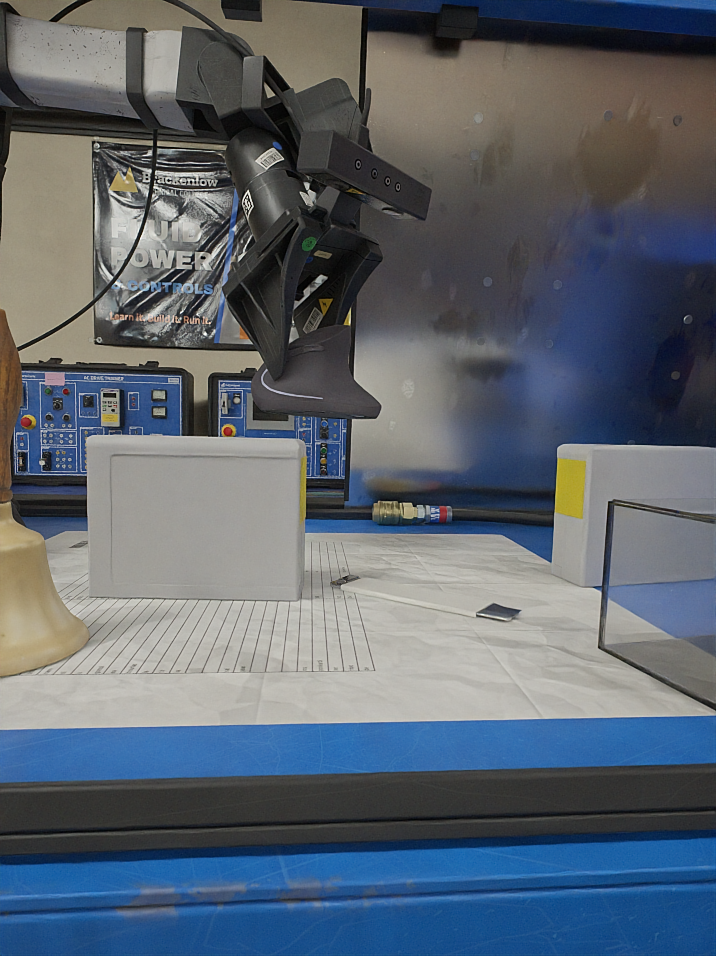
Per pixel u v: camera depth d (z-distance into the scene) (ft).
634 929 0.514
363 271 1.702
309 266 1.680
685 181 2.061
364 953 0.494
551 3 1.694
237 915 0.482
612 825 0.538
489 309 2.157
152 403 8.410
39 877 0.486
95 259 9.229
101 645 0.984
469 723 0.756
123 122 9.037
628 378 2.285
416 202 1.610
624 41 1.904
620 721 0.770
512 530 2.202
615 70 1.930
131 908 0.477
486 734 0.729
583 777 0.543
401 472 2.344
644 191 2.061
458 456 2.340
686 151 2.028
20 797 0.500
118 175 9.187
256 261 1.559
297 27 9.229
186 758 0.662
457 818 0.531
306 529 2.120
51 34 1.658
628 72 1.935
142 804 0.507
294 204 1.633
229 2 1.666
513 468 2.375
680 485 1.462
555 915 0.506
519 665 0.942
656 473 1.440
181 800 0.511
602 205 2.066
